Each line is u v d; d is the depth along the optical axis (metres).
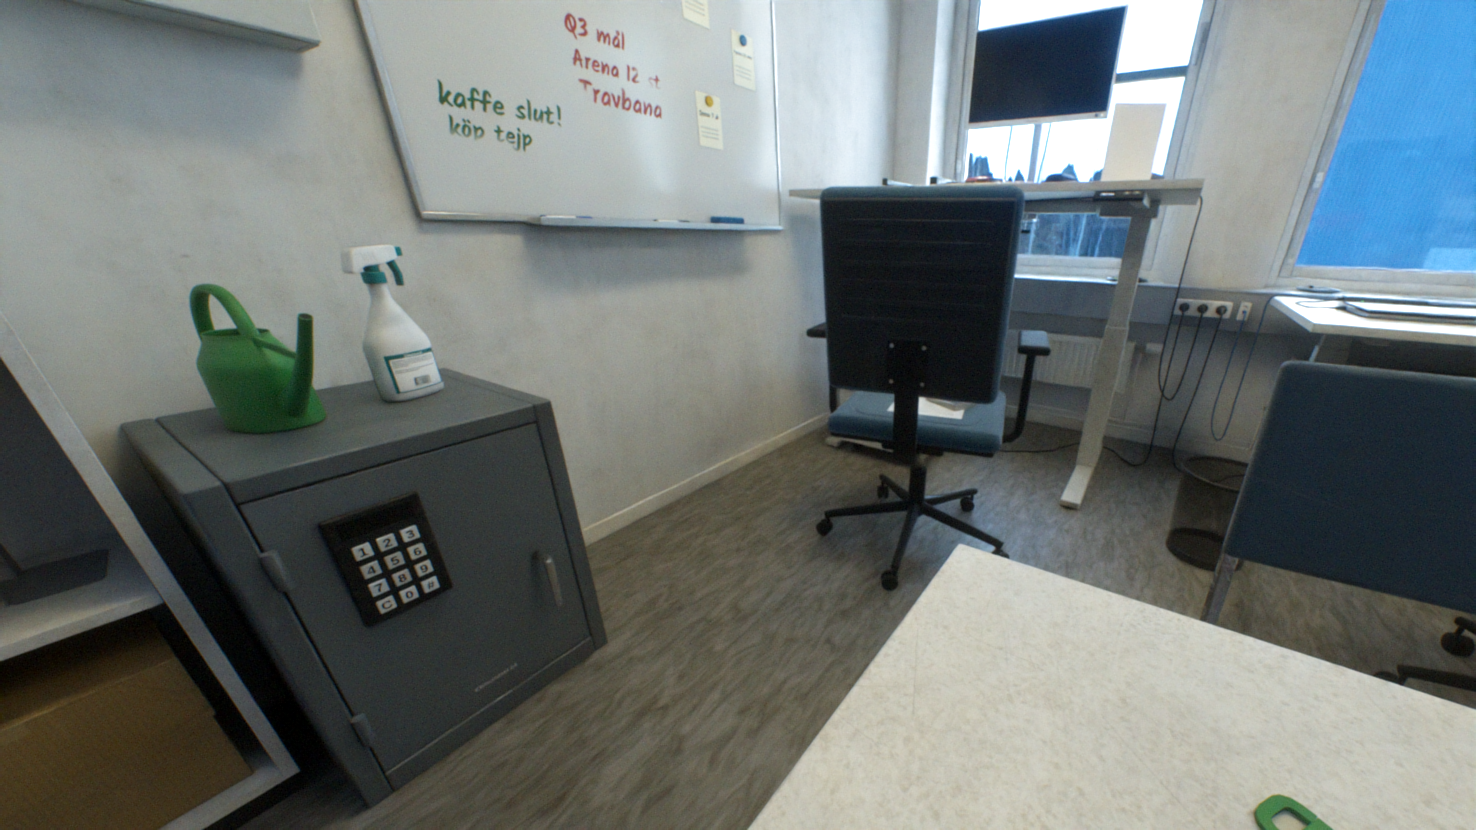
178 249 0.831
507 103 1.159
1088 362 2.439
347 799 0.883
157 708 0.733
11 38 0.680
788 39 1.865
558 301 1.368
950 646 0.249
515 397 0.984
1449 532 0.477
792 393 2.376
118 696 0.700
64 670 0.713
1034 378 2.599
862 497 1.935
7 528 0.746
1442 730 0.212
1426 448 0.472
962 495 1.774
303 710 0.871
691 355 1.805
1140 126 1.477
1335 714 0.218
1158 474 2.182
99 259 0.772
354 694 0.812
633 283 1.547
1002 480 2.096
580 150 1.317
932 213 1.004
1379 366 1.962
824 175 2.220
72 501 0.787
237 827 0.836
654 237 1.574
